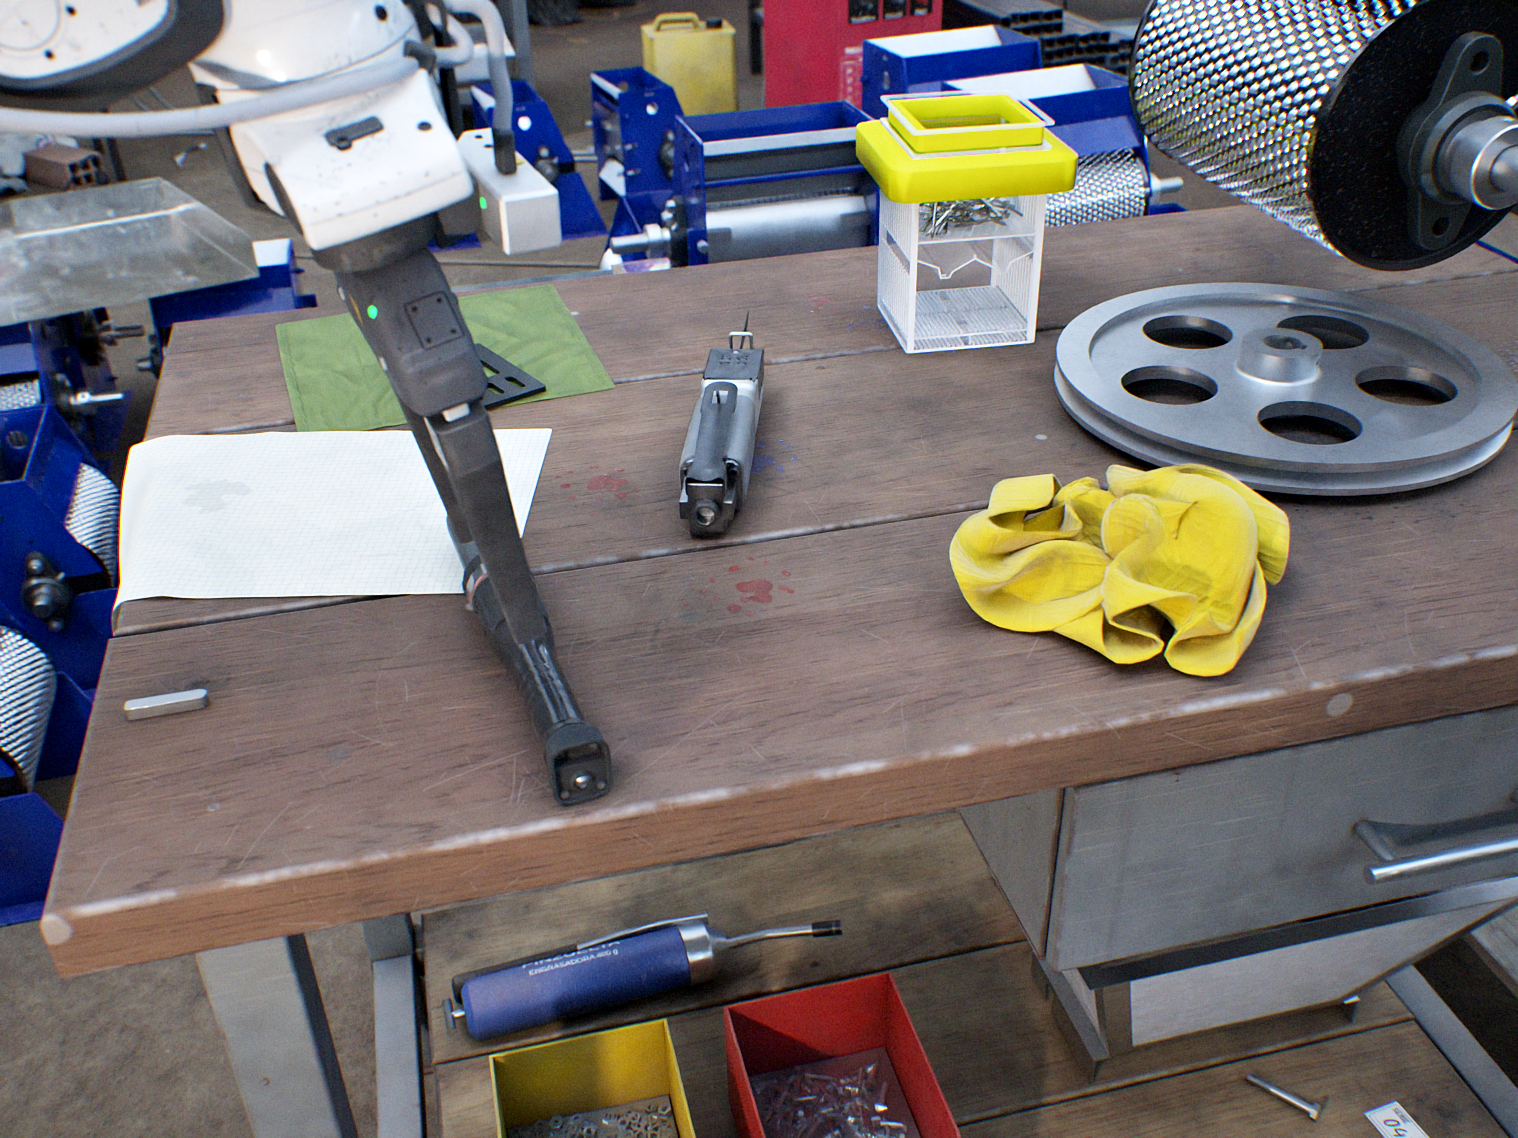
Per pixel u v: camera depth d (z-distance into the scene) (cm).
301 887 63.4
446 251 383.7
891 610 79.1
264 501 91.5
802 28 391.2
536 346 111.6
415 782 67.8
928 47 251.1
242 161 54.9
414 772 68.4
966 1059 132.3
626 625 78.5
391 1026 139.8
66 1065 159.0
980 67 243.3
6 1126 152.4
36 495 200.8
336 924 65.1
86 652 215.0
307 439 98.7
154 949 63.2
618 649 76.6
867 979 124.9
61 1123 152.6
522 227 59.1
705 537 86.4
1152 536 75.5
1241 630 70.8
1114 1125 126.0
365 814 65.9
